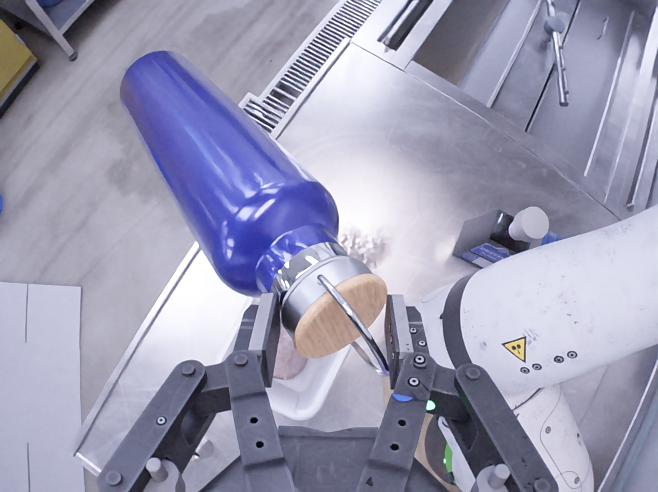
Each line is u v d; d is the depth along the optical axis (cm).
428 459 56.7
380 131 68.0
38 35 167.2
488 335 32.8
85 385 140.3
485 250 57.0
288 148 66.5
